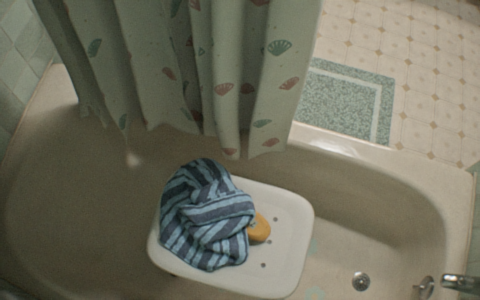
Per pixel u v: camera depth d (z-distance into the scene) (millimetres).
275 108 951
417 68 1725
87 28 774
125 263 1311
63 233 1218
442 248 1085
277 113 981
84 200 1294
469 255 1035
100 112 1145
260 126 1030
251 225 936
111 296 1128
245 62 892
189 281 1307
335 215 1391
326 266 1337
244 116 1116
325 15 1811
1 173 1097
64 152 1232
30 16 1038
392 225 1324
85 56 974
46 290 983
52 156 1197
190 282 1306
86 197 1300
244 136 1190
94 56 855
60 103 1186
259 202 989
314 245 1361
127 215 1372
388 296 1274
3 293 545
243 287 912
